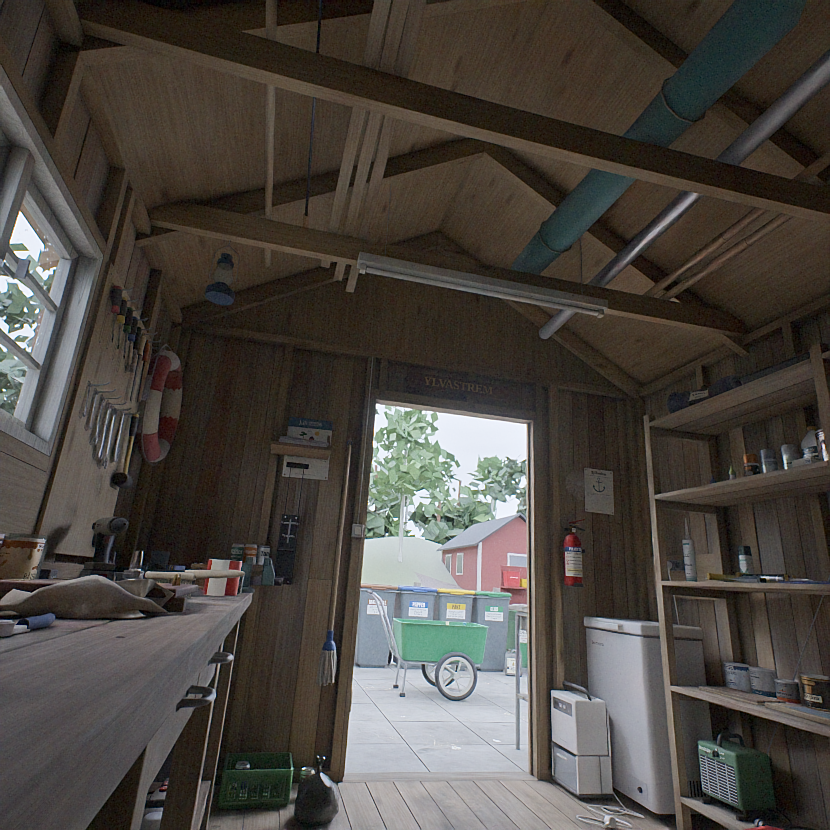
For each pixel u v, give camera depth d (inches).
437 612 268.57
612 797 108.02
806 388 92.29
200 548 114.57
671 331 129.15
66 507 70.26
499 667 266.20
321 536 121.33
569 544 129.08
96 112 68.05
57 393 65.62
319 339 134.58
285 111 85.26
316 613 116.70
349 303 139.33
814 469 80.89
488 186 126.21
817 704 87.19
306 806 87.93
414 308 143.59
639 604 134.71
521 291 100.93
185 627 25.78
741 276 108.34
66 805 8.12
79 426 70.76
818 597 95.93
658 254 114.85
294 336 133.20
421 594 265.16
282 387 126.57
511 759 129.33
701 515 123.72
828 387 80.00
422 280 97.46
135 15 60.56
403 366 137.76
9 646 17.30
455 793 105.67
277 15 67.65
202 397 123.29
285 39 74.03
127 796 21.33
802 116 83.05
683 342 129.73
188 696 35.08
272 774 95.13
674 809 99.78
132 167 81.89
